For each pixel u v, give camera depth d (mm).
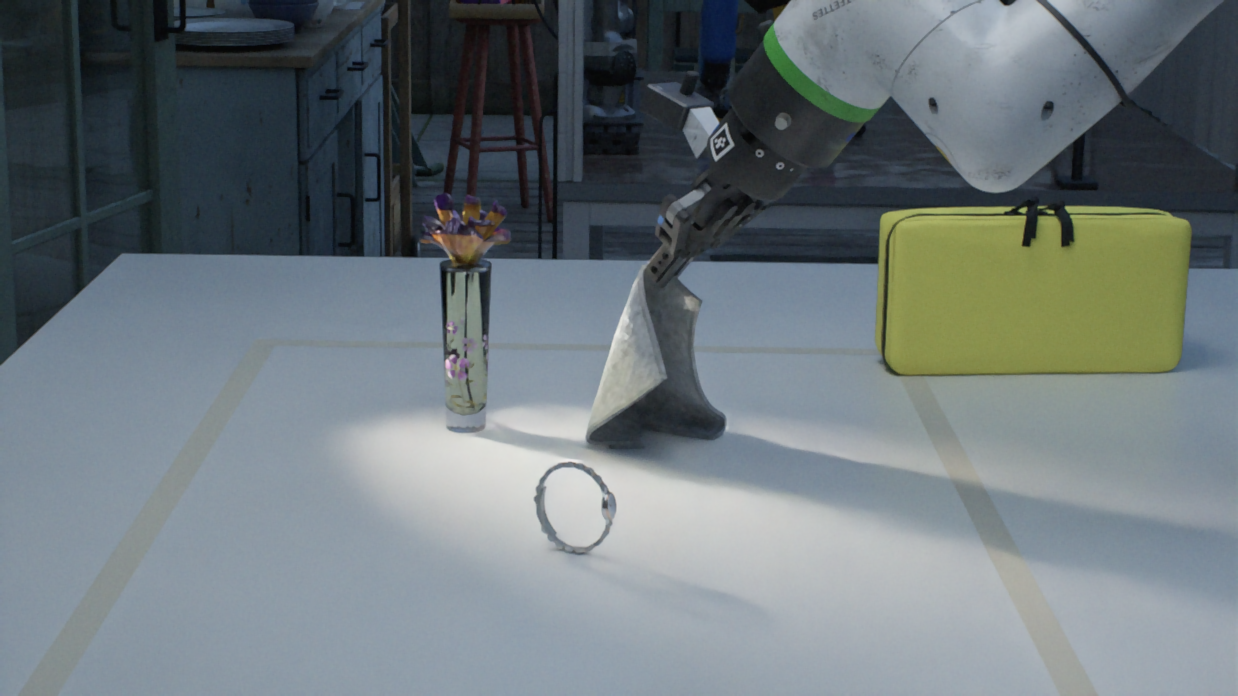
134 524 1649
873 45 1626
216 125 4349
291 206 4388
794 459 1834
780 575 1562
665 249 1802
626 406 1813
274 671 1380
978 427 1934
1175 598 1528
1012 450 1868
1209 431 1932
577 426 1920
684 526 1663
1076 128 1592
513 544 1618
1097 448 1877
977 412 1981
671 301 1820
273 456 1821
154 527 1643
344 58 4950
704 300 2401
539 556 1593
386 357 2142
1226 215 3632
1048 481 1785
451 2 7116
